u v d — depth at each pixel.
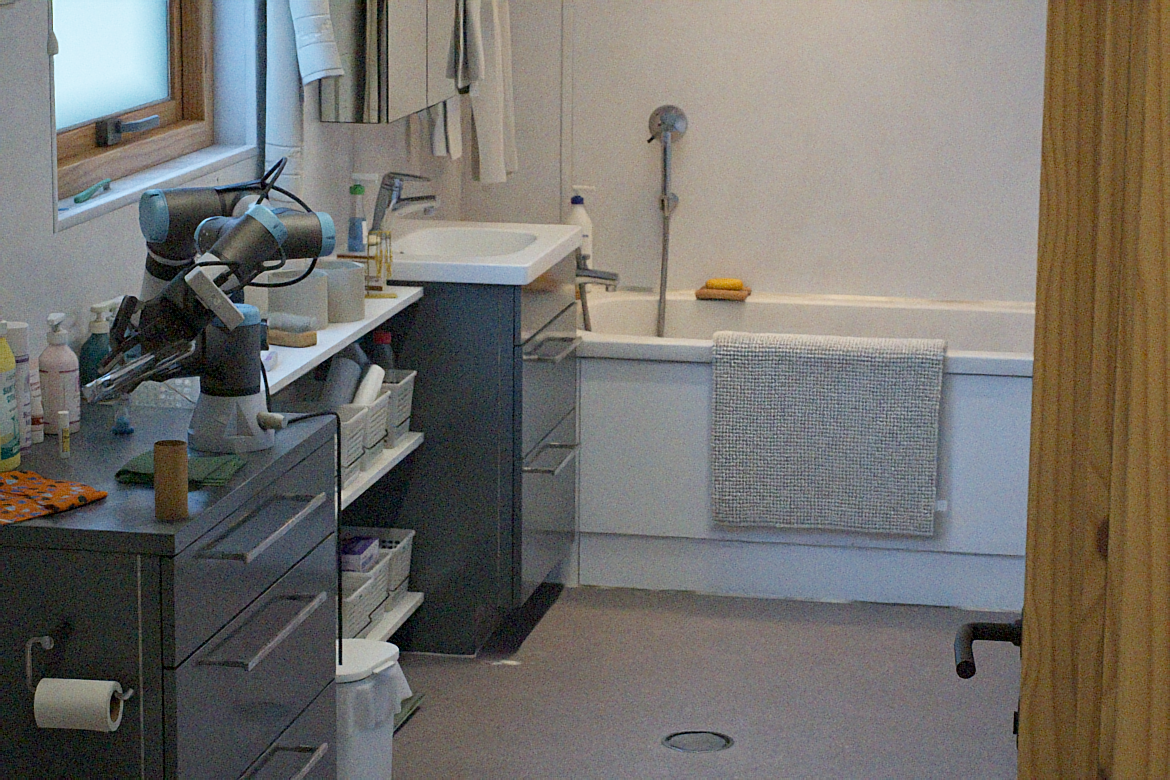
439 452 6.278
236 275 4.036
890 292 7.330
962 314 7.232
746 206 7.358
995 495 6.676
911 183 7.270
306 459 4.629
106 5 5.366
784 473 6.726
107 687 3.999
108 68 5.391
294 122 5.790
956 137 7.229
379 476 5.931
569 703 6.040
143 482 4.298
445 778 5.573
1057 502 1.823
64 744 4.102
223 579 4.241
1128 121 1.649
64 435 4.453
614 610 6.713
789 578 6.812
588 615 6.670
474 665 6.291
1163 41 1.623
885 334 7.273
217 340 4.477
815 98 7.276
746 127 7.322
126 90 5.489
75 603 4.060
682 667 6.289
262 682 4.452
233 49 5.768
